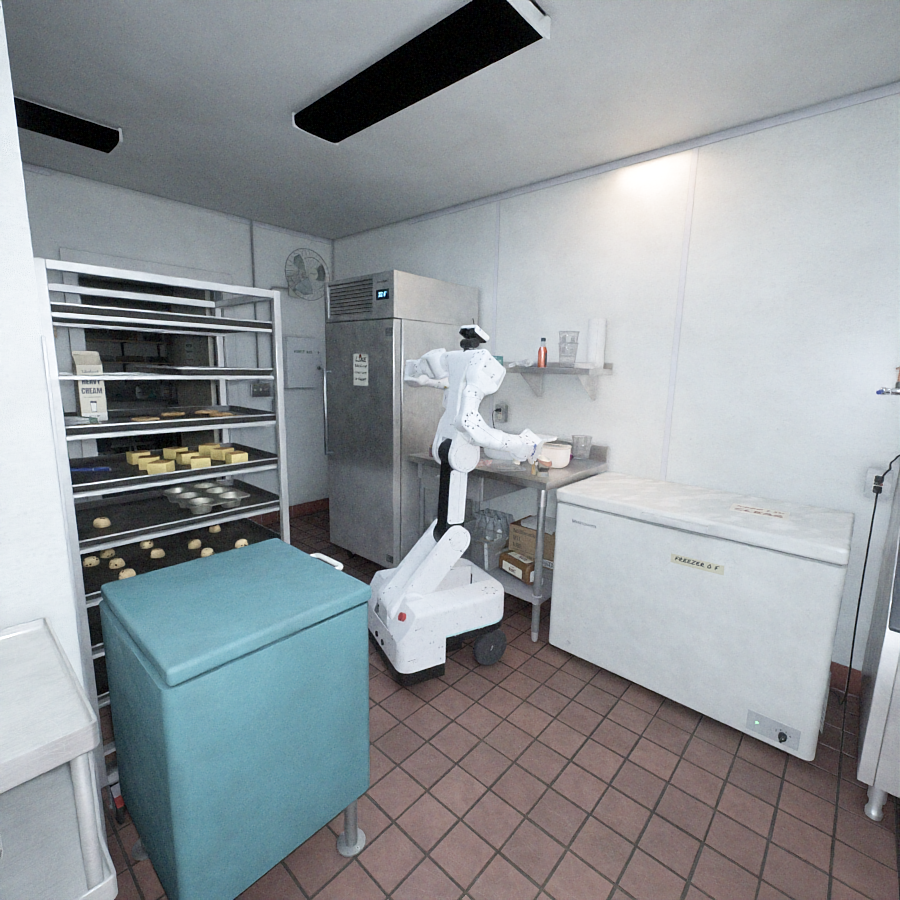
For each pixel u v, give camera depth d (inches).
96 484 53.36
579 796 63.41
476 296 128.70
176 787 38.34
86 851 32.48
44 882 33.65
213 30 64.71
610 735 74.14
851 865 55.25
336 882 52.21
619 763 68.89
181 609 45.39
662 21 61.19
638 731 75.09
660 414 101.94
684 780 66.26
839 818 61.09
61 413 49.11
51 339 47.76
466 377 79.10
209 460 64.73
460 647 92.47
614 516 83.41
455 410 87.20
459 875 53.20
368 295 114.55
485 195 124.23
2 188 39.28
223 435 81.13
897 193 74.11
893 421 77.37
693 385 96.91
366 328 114.87
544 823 59.53
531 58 69.05
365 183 117.88
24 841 36.48
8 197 39.61
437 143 95.95
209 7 60.53
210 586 50.18
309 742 47.50
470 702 80.76
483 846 56.49
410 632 80.14
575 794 63.69
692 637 76.77
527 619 107.94
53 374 48.23
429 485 112.59
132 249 127.67
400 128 90.23
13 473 42.08
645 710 79.79
